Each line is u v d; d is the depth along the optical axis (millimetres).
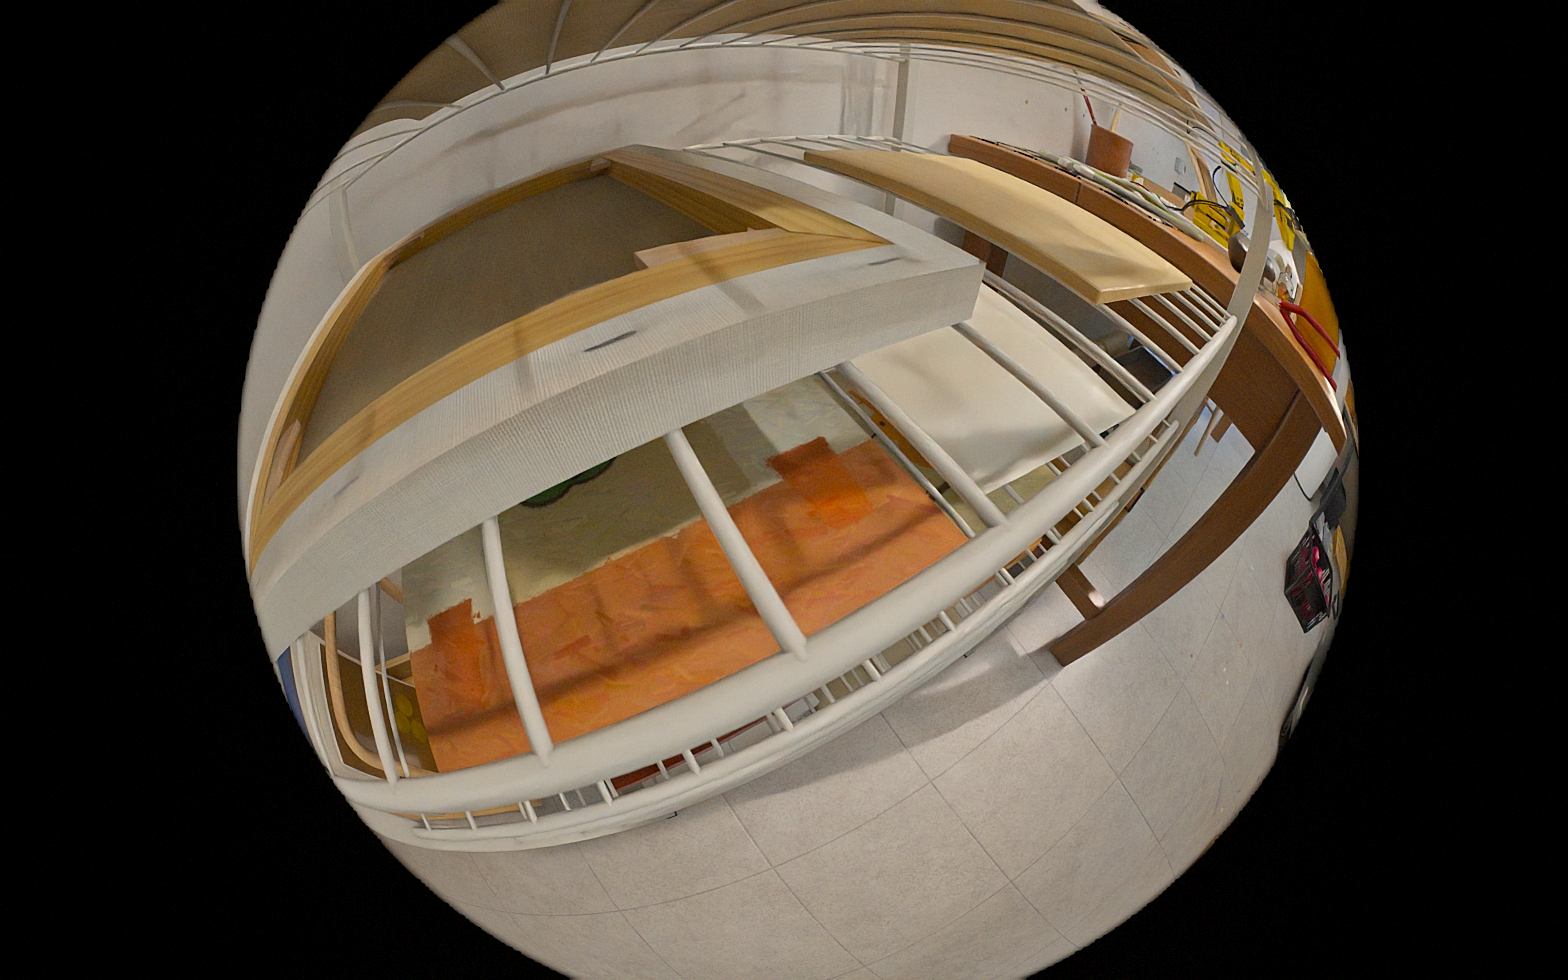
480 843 133
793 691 57
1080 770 602
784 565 204
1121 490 238
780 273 91
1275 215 229
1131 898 271
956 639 183
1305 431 209
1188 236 343
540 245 149
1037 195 241
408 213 233
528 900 363
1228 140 721
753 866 524
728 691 55
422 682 143
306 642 291
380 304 143
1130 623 570
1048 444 259
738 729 343
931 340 326
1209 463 1170
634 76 270
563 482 230
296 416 75
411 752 417
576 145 302
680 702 55
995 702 729
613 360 70
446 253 176
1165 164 753
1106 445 88
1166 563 481
